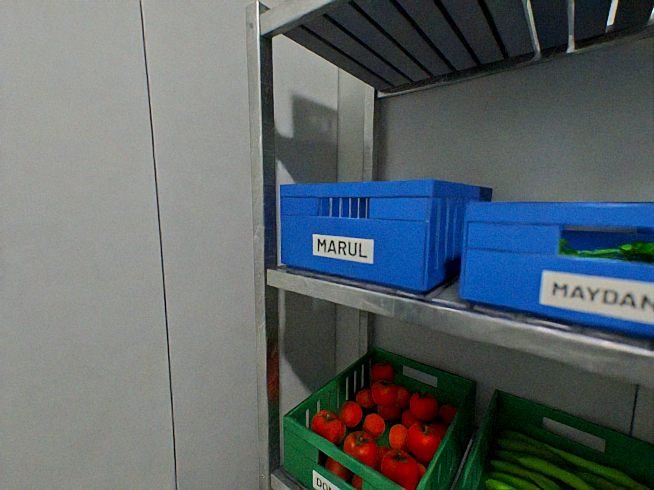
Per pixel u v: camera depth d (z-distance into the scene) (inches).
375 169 34.95
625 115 23.37
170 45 22.70
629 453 23.84
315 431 25.34
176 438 26.01
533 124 26.77
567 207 12.46
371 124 33.89
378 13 19.72
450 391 31.81
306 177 35.49
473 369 32.17
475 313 14.48
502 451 26.14
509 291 14.06
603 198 24.57
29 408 18.57
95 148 19.76
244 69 27.73
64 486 20.33
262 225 22.87
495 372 30.88
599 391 26.10
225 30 25.97
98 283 20.57
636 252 19.75
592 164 24.75
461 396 31.17
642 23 21.25
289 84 32.10
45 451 19.37
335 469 23.78
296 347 36.96
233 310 29.24
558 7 19.29
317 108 35.85
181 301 25.13
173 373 25.22
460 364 32.94
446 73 28.91
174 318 24.82
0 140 16.61
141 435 23.75
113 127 20.41
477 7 19.17
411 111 33.16
